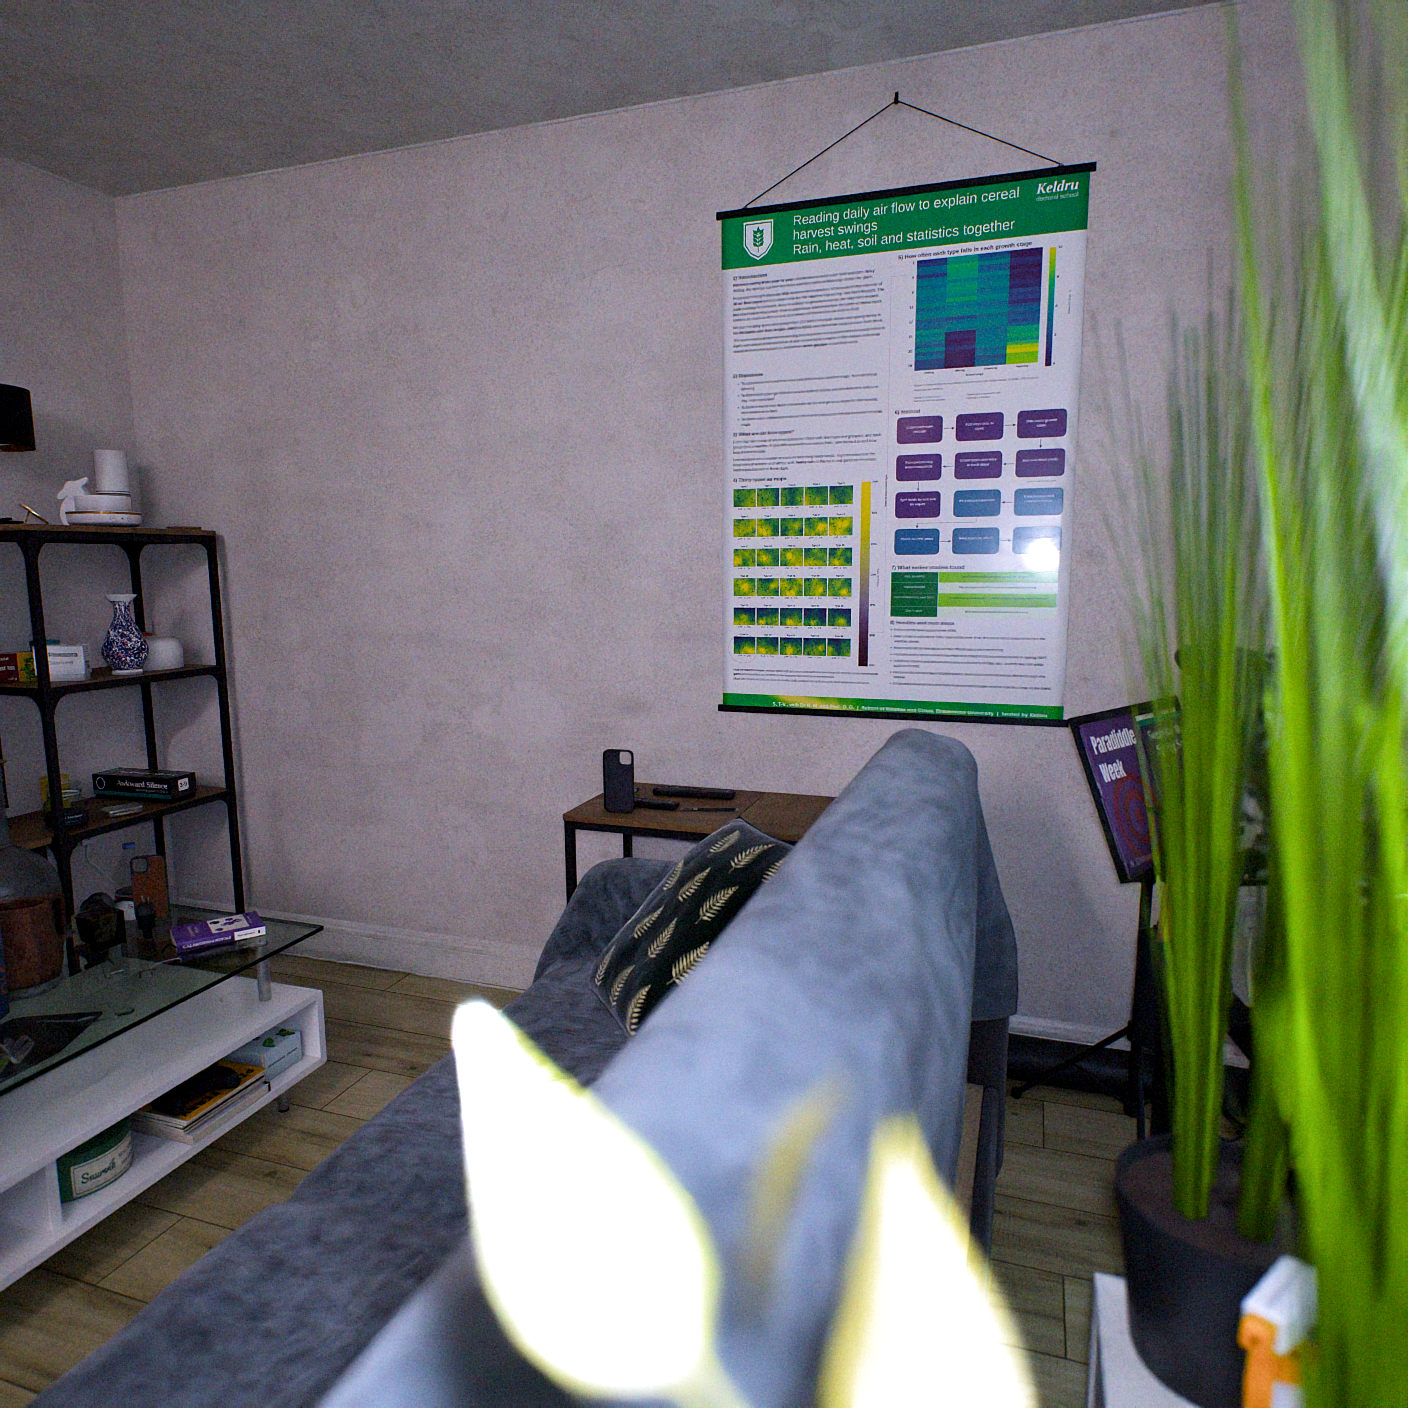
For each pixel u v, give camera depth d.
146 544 3.039
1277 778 0.424
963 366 2.223
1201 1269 0.733
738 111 2.317
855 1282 0.549
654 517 2.532
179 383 2.988
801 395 2.356
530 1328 0.372
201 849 3.229
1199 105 2.006
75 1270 1.726
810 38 2.091
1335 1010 0.431
